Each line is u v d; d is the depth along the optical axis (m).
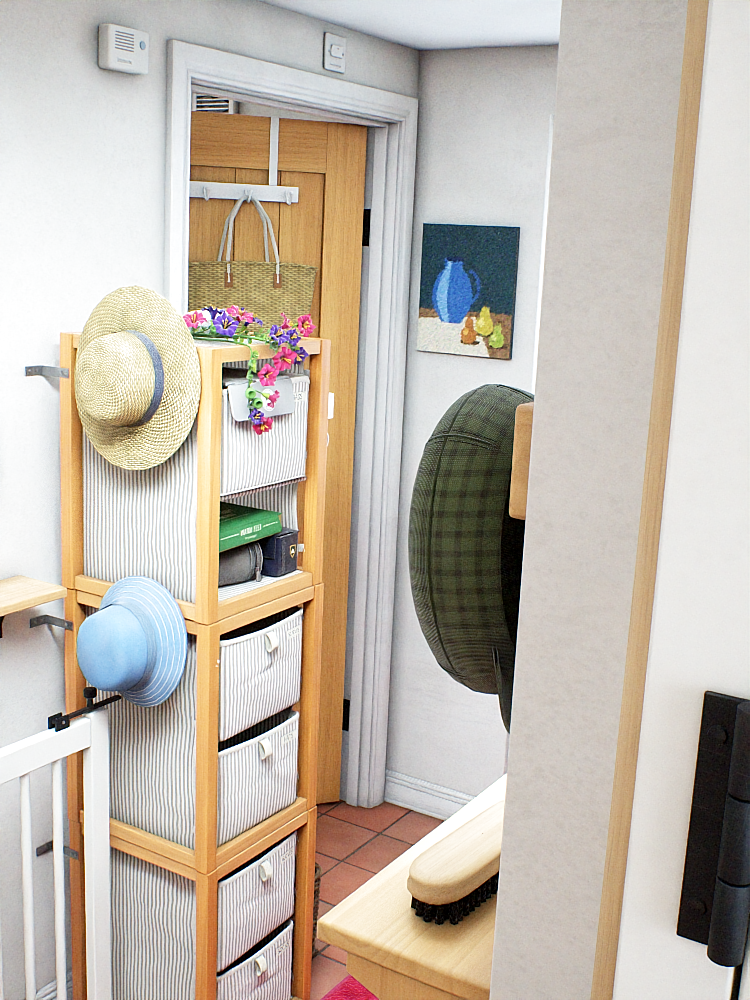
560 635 0.701
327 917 0.866
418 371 3.378
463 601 0.748
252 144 3.105
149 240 2.453
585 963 0.726
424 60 3.217
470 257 3.216
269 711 2.353
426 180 3.271
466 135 3.186
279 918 2.497
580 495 0.680
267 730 2.513
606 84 0.635
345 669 3.563
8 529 2.249
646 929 0.399
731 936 0.371
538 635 0.708
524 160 3.110
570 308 0.666
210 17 2.505
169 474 2.162
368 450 3.384
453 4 2.569
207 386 2.049
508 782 0.736
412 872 0.862
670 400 0.476
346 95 2.934
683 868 0.388
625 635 0.679
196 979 2.302
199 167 3.079
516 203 3.140
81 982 2.492
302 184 3.185
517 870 0.742
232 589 2.271
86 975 2.500
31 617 2.332
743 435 0.356
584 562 0.685
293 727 2.437
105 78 2.283
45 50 2.149
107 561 2.281
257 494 2.457
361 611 3.484
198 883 2.257
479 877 0.877
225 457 2.132
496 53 3.104
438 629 0.763
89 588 2.290
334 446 3.366
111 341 2.032
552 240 0.665
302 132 3.145
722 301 0.354
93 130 2.278
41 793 2.425
